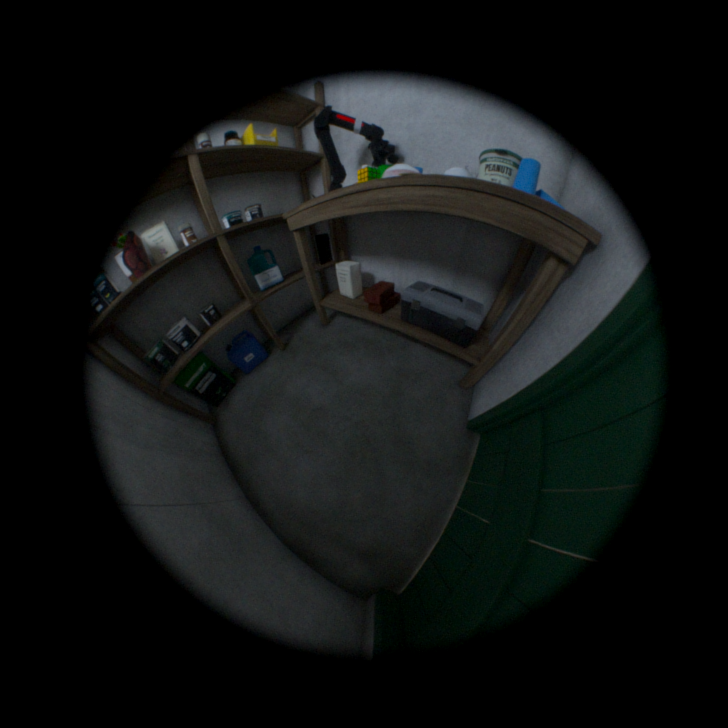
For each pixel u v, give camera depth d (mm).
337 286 1214
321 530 324
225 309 591
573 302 142
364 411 651
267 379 758
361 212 316
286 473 456
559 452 135
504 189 102
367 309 795
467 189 149
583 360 116
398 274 839
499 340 413
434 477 460
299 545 266
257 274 573
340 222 639
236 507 259
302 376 773
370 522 358
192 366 416
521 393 303
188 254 200
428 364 817
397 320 723
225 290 537
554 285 181
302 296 1117
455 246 526
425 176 162
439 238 537
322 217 374
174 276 224
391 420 623
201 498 162
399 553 271
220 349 655
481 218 188
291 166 291
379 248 751
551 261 151
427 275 741
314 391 714
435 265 667
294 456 508
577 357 131
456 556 170
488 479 311
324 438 569
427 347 903
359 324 1059
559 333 192
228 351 619
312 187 503
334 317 1133
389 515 376
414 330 672
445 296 554
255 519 278
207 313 422
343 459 516
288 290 964
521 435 268
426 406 659
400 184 202
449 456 508
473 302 537
